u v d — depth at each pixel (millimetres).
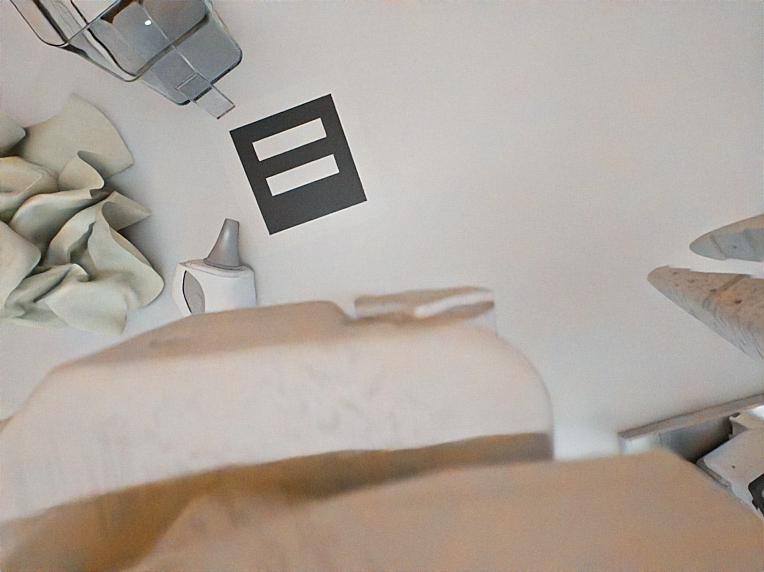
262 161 195
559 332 213
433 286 208
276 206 199
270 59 187
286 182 197
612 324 213
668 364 217
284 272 206
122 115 191
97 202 186
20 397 218
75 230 178
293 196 198
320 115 191
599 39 186
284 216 200
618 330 213
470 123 193
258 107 191
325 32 185
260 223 201
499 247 204
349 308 210
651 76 190
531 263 206
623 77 190
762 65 189
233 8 183
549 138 195
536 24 185
